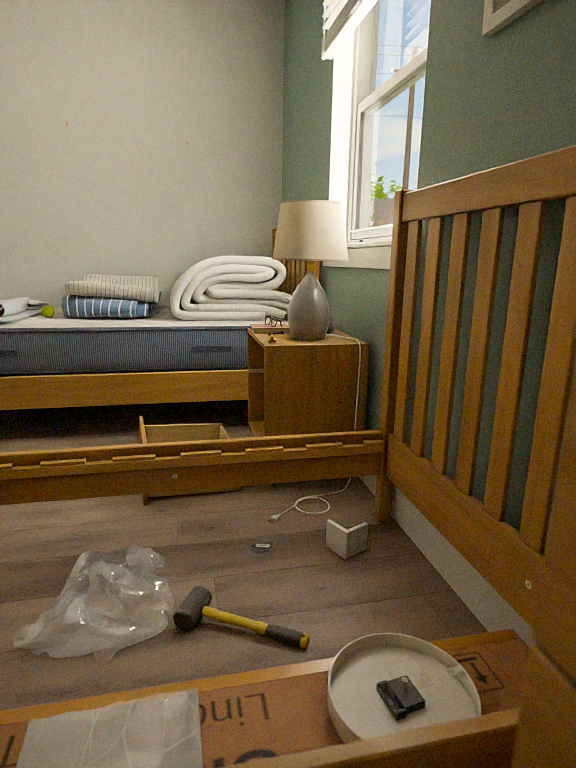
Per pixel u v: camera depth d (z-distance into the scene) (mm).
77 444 2302
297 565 1419
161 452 1444
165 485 1471
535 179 891
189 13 2948
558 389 866
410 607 1254
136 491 1456
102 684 1011
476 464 1219
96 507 1726
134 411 2813
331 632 1165
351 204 2290
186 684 882
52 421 2616
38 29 2807
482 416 1188
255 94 3130
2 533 1553
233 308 2478
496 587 1054
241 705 846
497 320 1119
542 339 983
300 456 1521
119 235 3153
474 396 1115
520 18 1012
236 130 3156
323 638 1146
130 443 2327
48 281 3126
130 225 3153
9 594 1274
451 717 811
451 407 1228
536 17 968
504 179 975
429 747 560
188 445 1457
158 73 2987
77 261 3135
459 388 1282
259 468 1524
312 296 1802
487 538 1079
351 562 1438
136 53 2938
